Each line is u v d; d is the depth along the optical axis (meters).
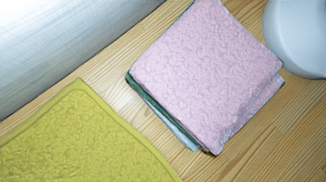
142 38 0.333
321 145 0.375
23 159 0.278
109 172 0.297
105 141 0.300
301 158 0.365
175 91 0.264
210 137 0.260
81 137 0.294
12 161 0.275
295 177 0.359
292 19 0.346
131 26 0.334
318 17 0.341
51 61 0.231
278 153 0.358
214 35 0.284
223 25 0.288
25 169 0.278
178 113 0.259
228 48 0.287
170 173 0.312
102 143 0.299
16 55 0.175
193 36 0.277
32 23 0.153
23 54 0.180
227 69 0.283
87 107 0.299
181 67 0.270
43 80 0.264
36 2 0.138
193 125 0.259
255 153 0.350
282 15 0.349
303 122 0.374
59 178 0.284
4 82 0.201
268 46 0.373
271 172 0.352
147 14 0.343
